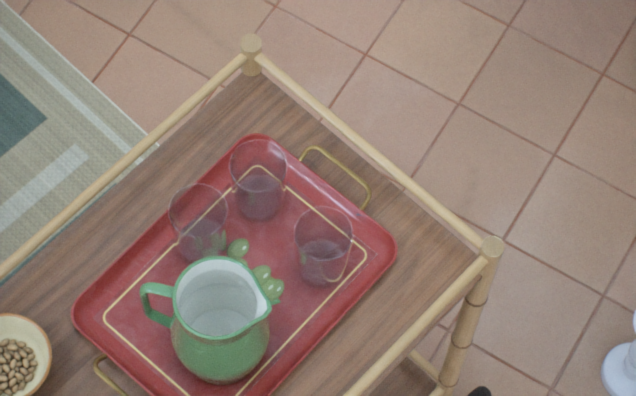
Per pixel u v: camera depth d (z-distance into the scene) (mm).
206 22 2805
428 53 2788
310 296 1777
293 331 1758
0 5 2805
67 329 1755
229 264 1616
